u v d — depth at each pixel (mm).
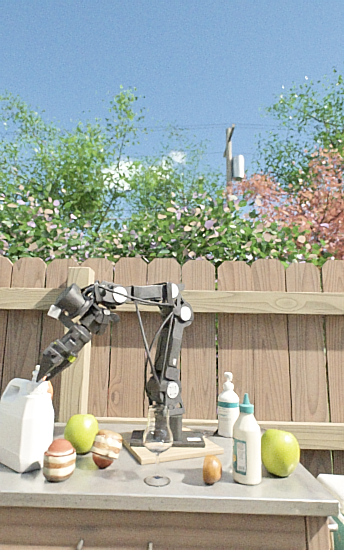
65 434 874
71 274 1320
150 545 650
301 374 1322
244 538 660
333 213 7571
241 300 1338
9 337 1373
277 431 778
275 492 678
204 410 1307
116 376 1338
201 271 1401
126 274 1407
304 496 663
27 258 1428
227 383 1085
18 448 749
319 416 1294
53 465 699
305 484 718
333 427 1250
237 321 1363
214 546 659
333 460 1269
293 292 1339
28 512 677
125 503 656
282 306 1330
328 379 1320
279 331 1352
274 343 1344
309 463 1267
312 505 648
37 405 776
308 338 1345
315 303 1329
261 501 651
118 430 1094
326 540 655
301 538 658
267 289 1382
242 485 707
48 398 804
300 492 680
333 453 1270
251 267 1399
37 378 768
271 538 659
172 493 666
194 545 660
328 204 8026
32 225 2872
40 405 782
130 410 1314
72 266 1419
